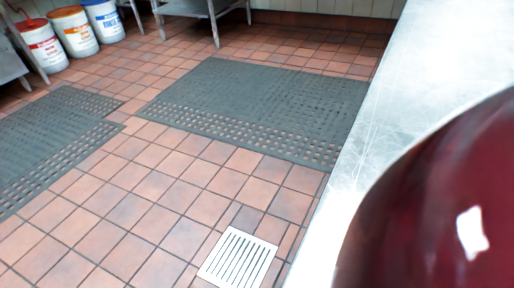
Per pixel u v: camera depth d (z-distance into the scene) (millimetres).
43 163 1557
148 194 1336
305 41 2468
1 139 1759
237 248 1096
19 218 1295
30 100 2104
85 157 1567
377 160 148
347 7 2433
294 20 2711
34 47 2248
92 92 2102
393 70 214
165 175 1418
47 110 1966
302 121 1635
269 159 1439
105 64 2467
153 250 1122
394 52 235
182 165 1460
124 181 1411
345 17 2483
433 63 217
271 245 1093
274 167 1395
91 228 1222
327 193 136
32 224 1268
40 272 1092
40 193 1399
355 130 167
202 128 1676
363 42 2357
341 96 1789
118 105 1935
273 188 1299
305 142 1503
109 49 2713
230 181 1352
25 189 1428
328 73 2027
